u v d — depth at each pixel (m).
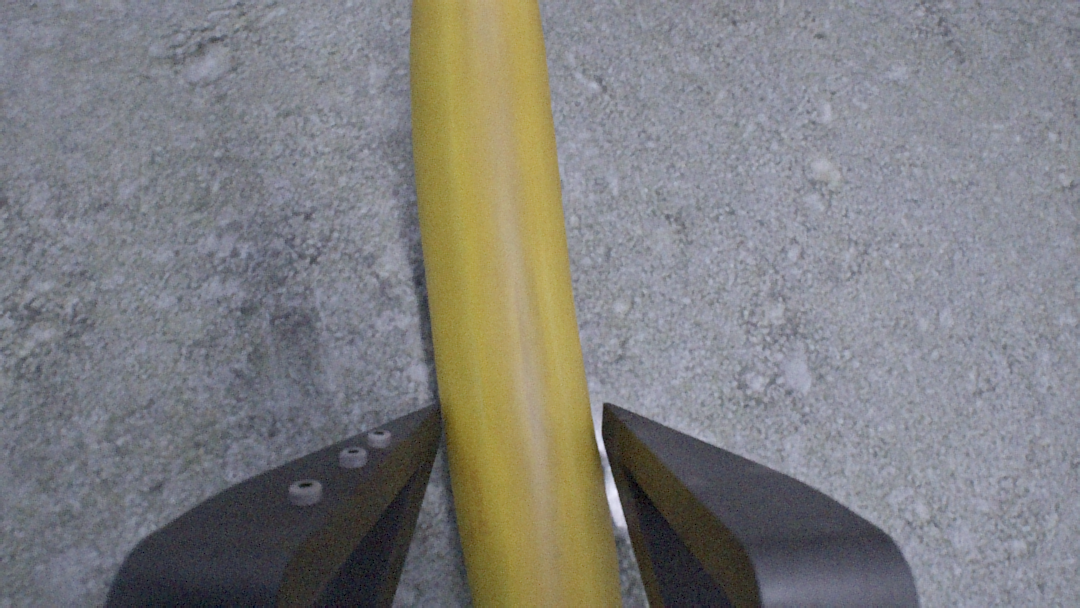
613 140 0.190
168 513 0.148
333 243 0.172
